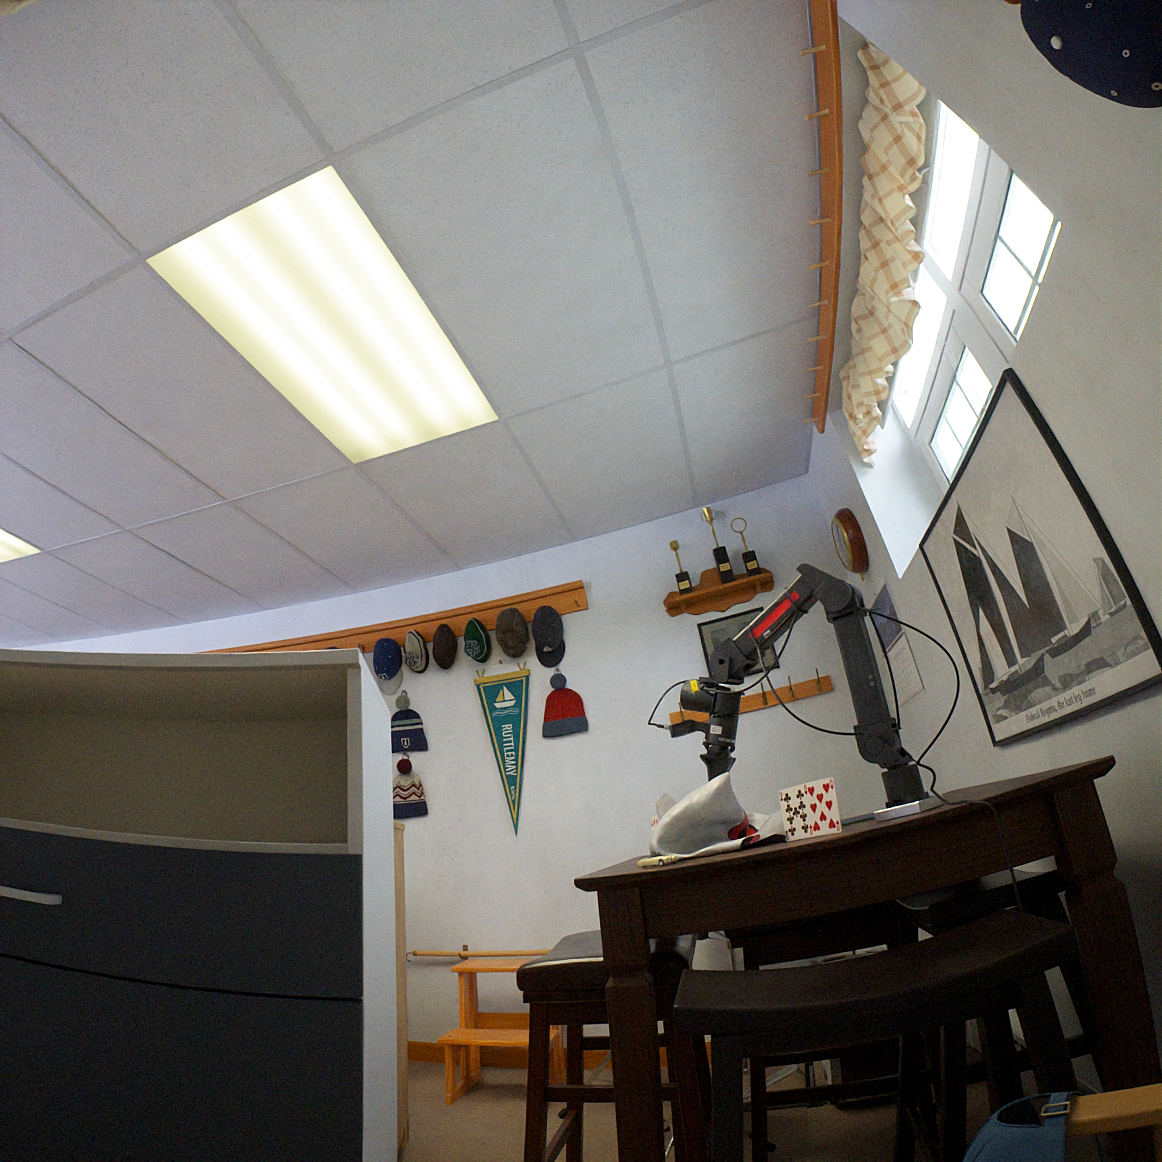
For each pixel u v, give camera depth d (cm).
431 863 263.4
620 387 222.1
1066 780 54.8
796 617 105.0
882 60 107.2
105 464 265.8
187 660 70.7
